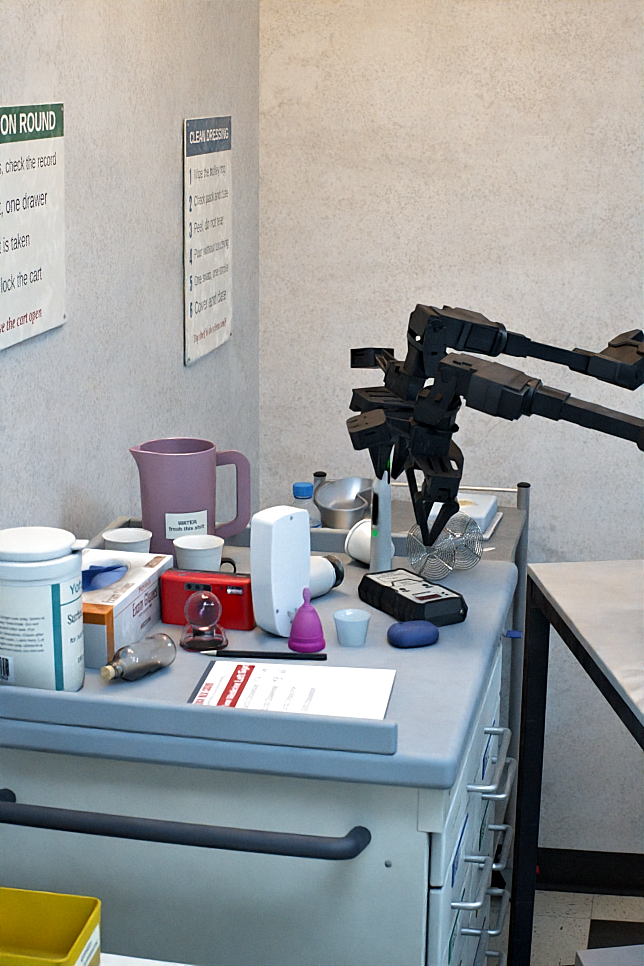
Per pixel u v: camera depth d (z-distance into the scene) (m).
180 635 1.974
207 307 2.906
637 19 3.032
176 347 2.755
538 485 3.282
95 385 2.362
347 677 1.818
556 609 2.398
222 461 2.246
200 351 2.877
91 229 2.304
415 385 2.108
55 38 2.108
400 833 1.683
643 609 2.357
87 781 1.742
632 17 3.033
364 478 3.245
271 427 3.364
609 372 2.164
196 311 2.838
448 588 2.052
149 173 2.551
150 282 2.592
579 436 3.243
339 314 3.282
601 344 3.192
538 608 2.567
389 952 1.719
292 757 1.654
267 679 1.810
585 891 3.453
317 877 1.714
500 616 2.066
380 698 1.757
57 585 1.734
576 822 3.431
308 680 1.808
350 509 3.013
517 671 3.286
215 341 2.972
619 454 3.235
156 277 2.622
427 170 3.181
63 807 1.756
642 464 3.230
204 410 2.950
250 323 3.249
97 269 2.340
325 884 1.714
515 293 3.203
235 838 1.627
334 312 3.283
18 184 2.006
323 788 1.688
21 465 2.094
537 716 2.611
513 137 3.133
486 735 2.105
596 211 3.134
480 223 3.185
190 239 2.775
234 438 3.173
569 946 3.229
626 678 2.085
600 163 3.111
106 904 1.774
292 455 3.369
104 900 1.774
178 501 2.190
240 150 3.095
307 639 1.915
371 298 3.262
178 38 2.653
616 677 2.089
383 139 3.184
